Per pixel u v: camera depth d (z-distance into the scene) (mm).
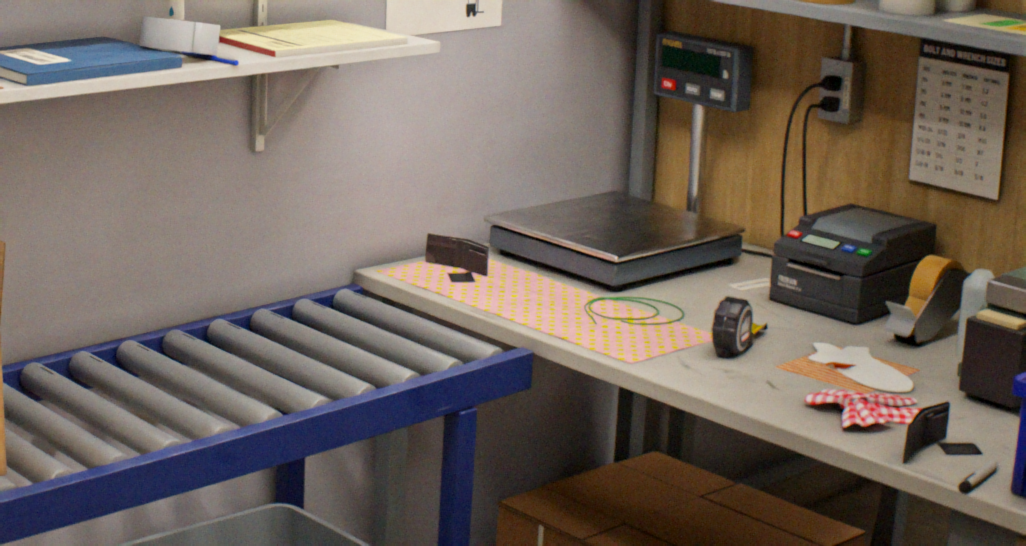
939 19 3215
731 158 3912
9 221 3230
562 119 3969
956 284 3253
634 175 4071
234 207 3503
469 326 3418
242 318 3473
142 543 3330
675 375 3085
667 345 3224
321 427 3007
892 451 2739
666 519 3722
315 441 3004
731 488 3878
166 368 3202
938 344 3229
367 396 3072
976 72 3388
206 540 3411
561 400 4100
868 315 3355
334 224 3648
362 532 3814
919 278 3244
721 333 3154
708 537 3633
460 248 3677
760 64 3830
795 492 4669
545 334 3296
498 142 3870
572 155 4002
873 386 3007
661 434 4320
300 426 2981
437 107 3758
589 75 3997
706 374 3089
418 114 3731
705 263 3671
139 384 3115
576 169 4016
